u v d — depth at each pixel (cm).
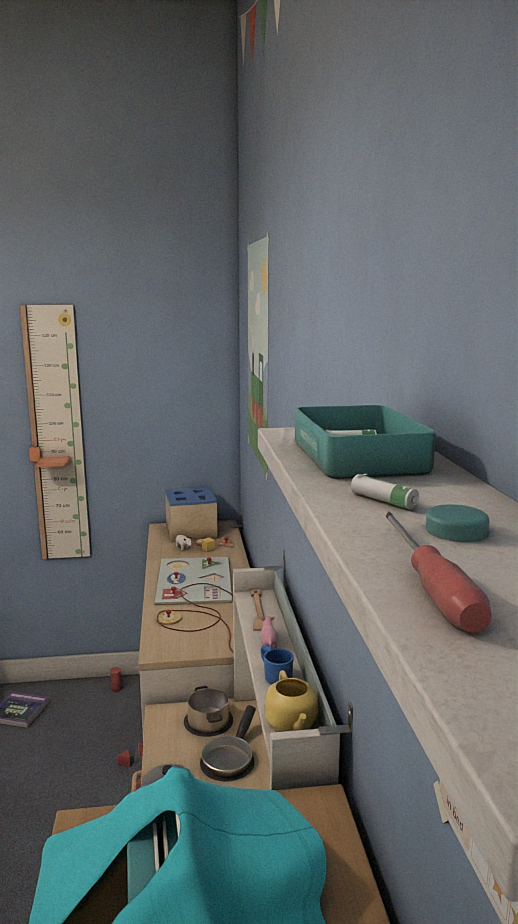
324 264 102.8
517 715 23.8
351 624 93.7
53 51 204.2
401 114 67.6
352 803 96.5
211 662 157.0
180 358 232.7
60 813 89.9
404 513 44.7
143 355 230.8
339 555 37.8
